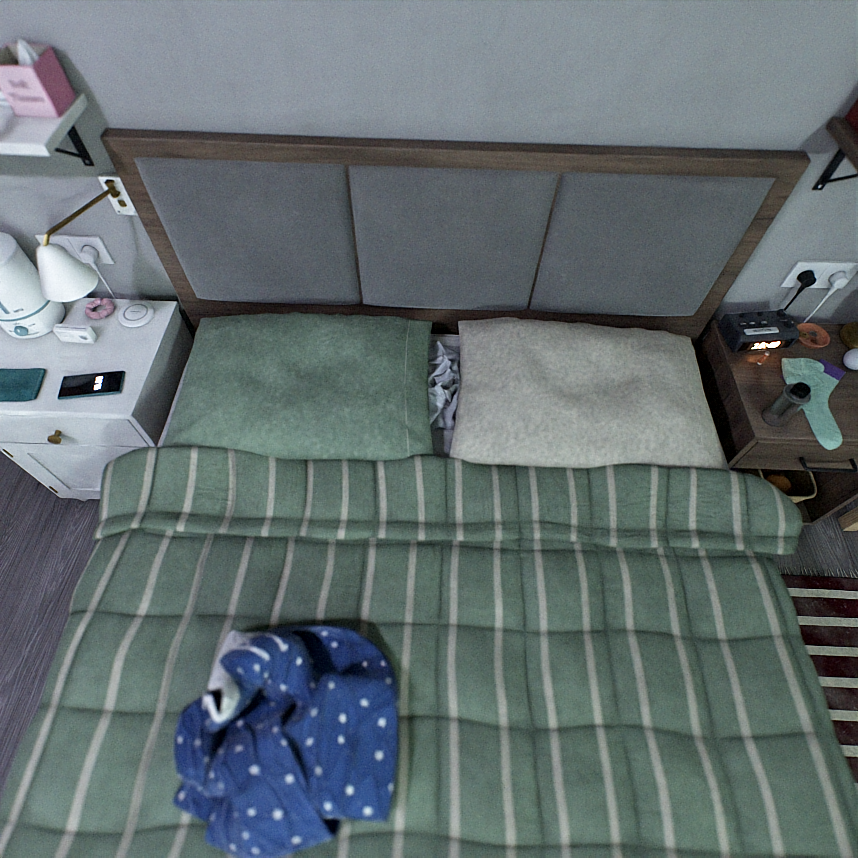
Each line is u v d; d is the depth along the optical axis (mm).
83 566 1705
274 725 884
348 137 1170
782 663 1020
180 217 1275
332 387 1270
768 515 1136
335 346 1321
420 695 997
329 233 1301
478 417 1245
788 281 1458
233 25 1010
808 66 1038
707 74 1054
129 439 1429
